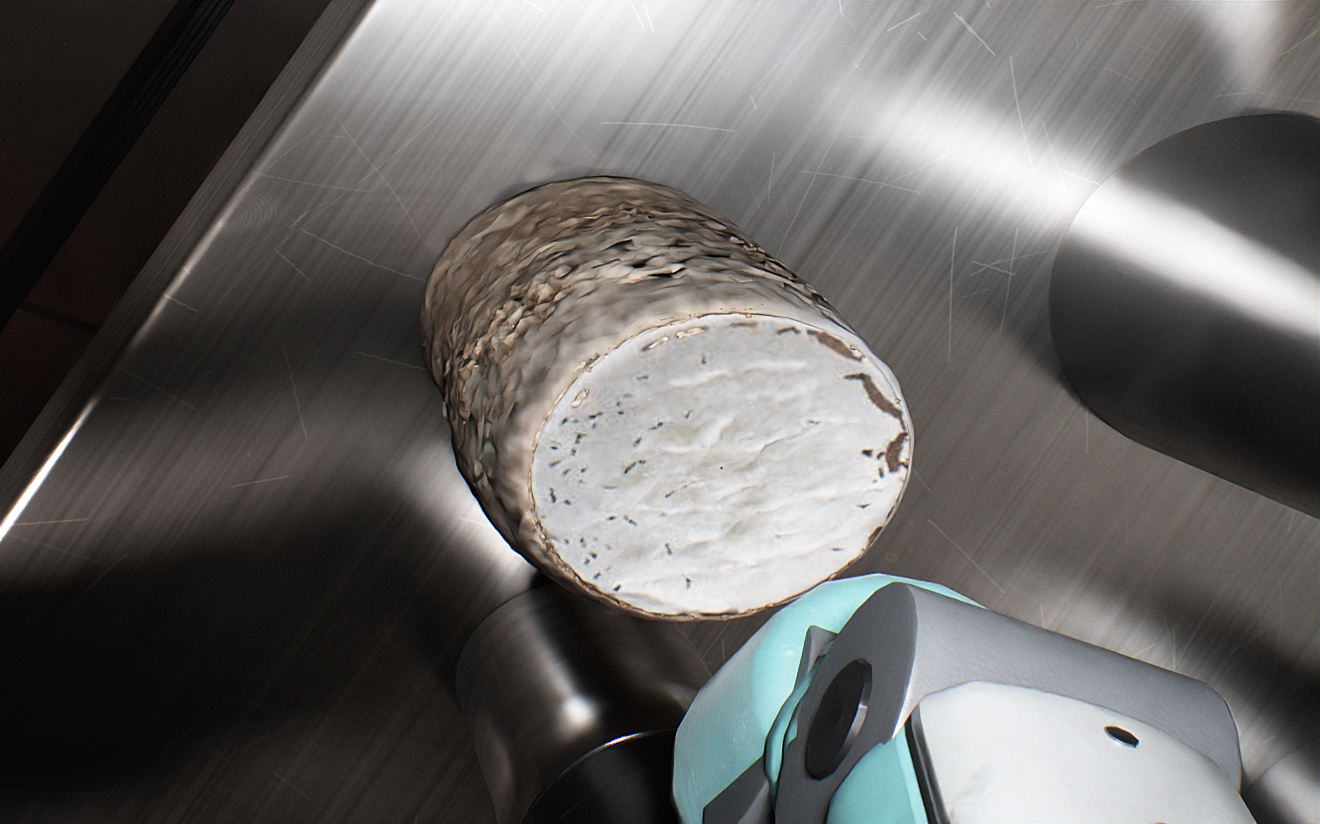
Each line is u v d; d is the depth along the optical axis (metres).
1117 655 0.132
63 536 0.368
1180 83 0.416
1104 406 0.409
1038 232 0.413
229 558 0.377
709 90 0.387
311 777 0.389
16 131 1.223
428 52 0.371
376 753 0.392
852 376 0.304
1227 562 0.440
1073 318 0.405
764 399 0.300
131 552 0.372
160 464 0.370
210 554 0.376
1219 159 0.398
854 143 0.398
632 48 0.382
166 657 0.377
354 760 0.391
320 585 0.383
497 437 0.299
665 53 0.384
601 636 0.370
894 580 0.159
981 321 0.413
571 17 0.377
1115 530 0.430
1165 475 0.431
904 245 0.405
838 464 0.306
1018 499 0.422
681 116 0.387
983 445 0.418
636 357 0.294
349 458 0.380
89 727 0.375
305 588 0.382
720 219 0.367
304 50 0.393
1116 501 0.429
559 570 0.299
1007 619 0.131
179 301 0.366
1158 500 0.432
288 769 0.388
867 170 0.400
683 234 0.331
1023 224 0.411
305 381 0.375
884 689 0.125
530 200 0.370
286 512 0.379
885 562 0.416
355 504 0.382
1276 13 0.419
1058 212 0.413
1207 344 0.366
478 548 0.391
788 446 0.303
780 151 0.394
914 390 0.411
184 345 0.368
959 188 0.406
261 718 0.384
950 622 0.127
